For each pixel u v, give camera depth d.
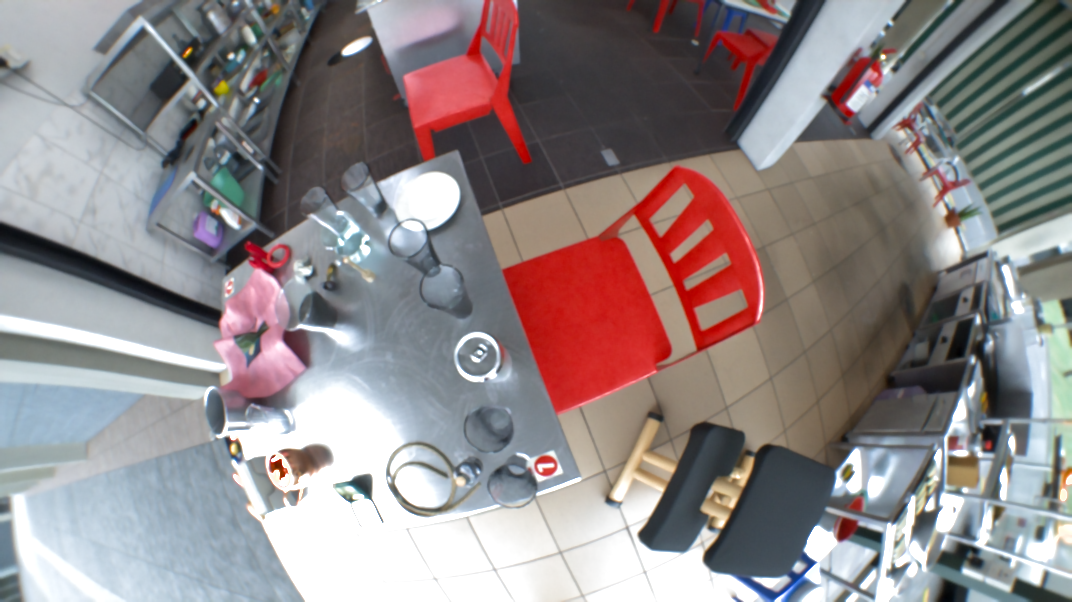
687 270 0.749
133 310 0.546
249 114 1.425
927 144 1.799
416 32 1.085
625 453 1.227
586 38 1.843
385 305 0.599
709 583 1.030
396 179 0.667
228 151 1.290
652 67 1.766
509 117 1.220
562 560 1.108
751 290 0.568
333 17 2.256
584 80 1.698
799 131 1.170
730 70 1.830
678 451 1.222
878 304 1.370
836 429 1.196
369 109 1.677
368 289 0.607
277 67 1.648
